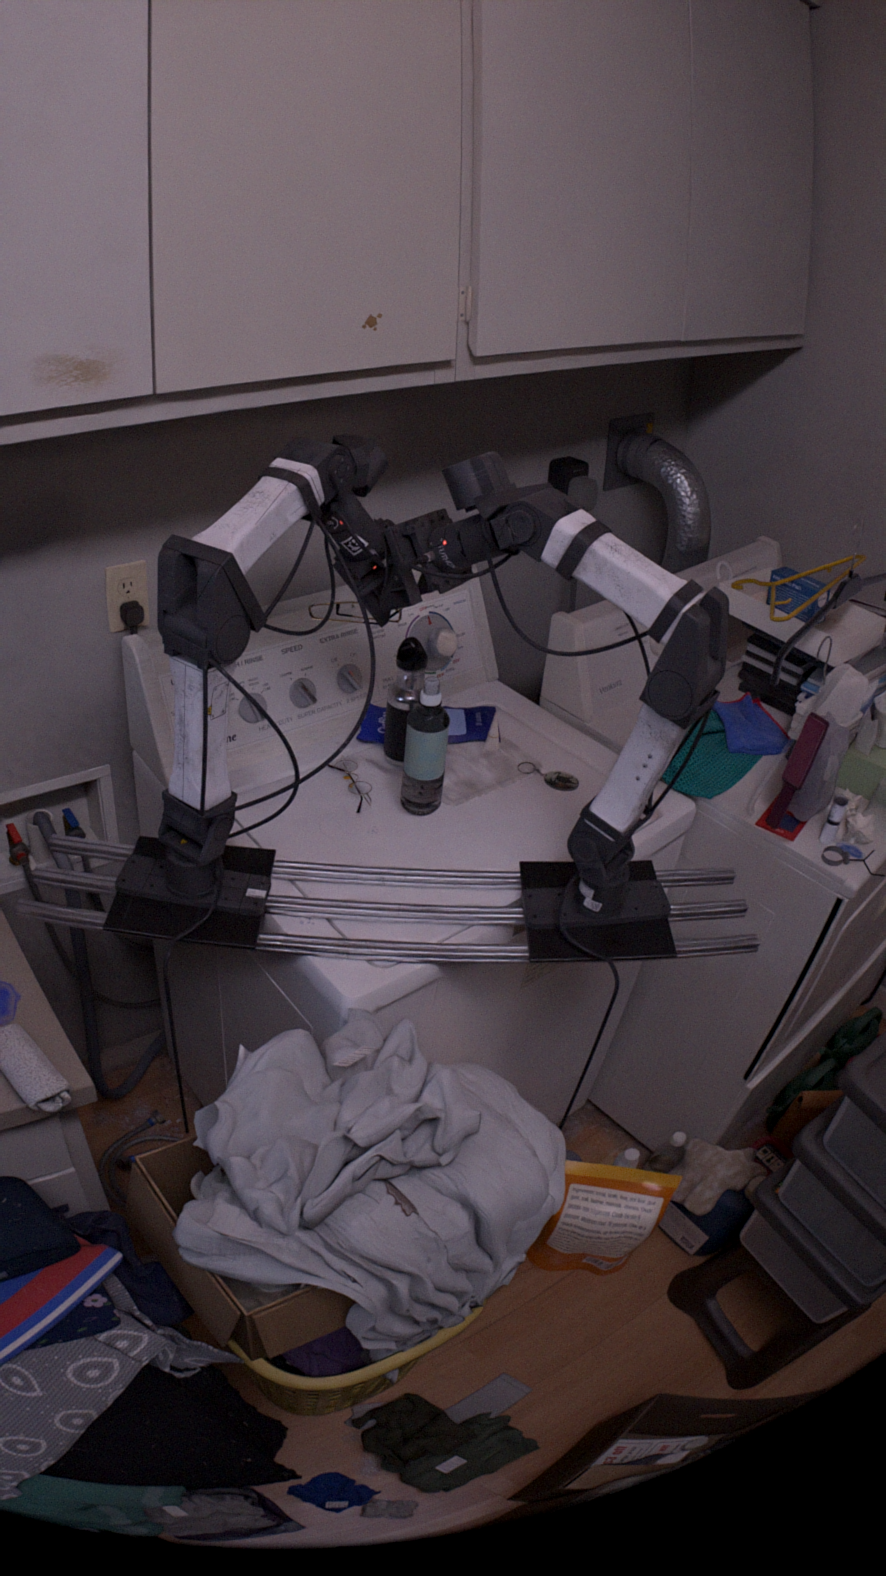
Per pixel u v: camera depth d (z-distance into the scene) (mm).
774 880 1229
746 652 1630
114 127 936
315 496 1128
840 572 1833
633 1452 659
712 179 1468
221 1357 767
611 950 1027
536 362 1387
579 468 1902
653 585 936
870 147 1542
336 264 1131
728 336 1613
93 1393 597
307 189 1078
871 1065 864
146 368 1045
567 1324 1111
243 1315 694
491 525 1080
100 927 1114
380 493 1709
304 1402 863
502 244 1258
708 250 1512
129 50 914
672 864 1380
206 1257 740
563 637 1596
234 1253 739
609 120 1298
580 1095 1605
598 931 1062
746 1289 1069
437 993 1123
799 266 1699
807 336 1810
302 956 1097
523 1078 1397
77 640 1477
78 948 1512
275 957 1178
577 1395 914
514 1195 782
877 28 1423
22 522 1370
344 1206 766
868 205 1589
